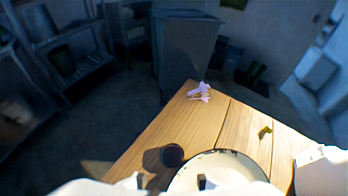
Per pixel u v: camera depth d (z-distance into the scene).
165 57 0.810
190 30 0.685
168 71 0.914
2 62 0.552
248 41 1.441
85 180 0.083
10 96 0.616
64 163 0.714
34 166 0.615
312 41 0.844
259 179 0.161
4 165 0.497
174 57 0.826
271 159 0.197
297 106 1.283
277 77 1.441
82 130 0.958
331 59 1.037
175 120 0.271
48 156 0.716
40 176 0.577
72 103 1.172
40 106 0.857
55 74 1.126
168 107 0.296
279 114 1.180
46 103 0.893
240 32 1.434
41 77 0.969
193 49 0.806
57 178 0.614
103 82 1.429
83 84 1.405
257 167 0.176
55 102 0.914
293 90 1.558
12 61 0.644
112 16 1.155
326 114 1.064
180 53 0.812
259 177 0.164
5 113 0.506
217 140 0.237
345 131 0.671
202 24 0.671
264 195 0.059
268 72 1.501
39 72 0.961
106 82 1.454
